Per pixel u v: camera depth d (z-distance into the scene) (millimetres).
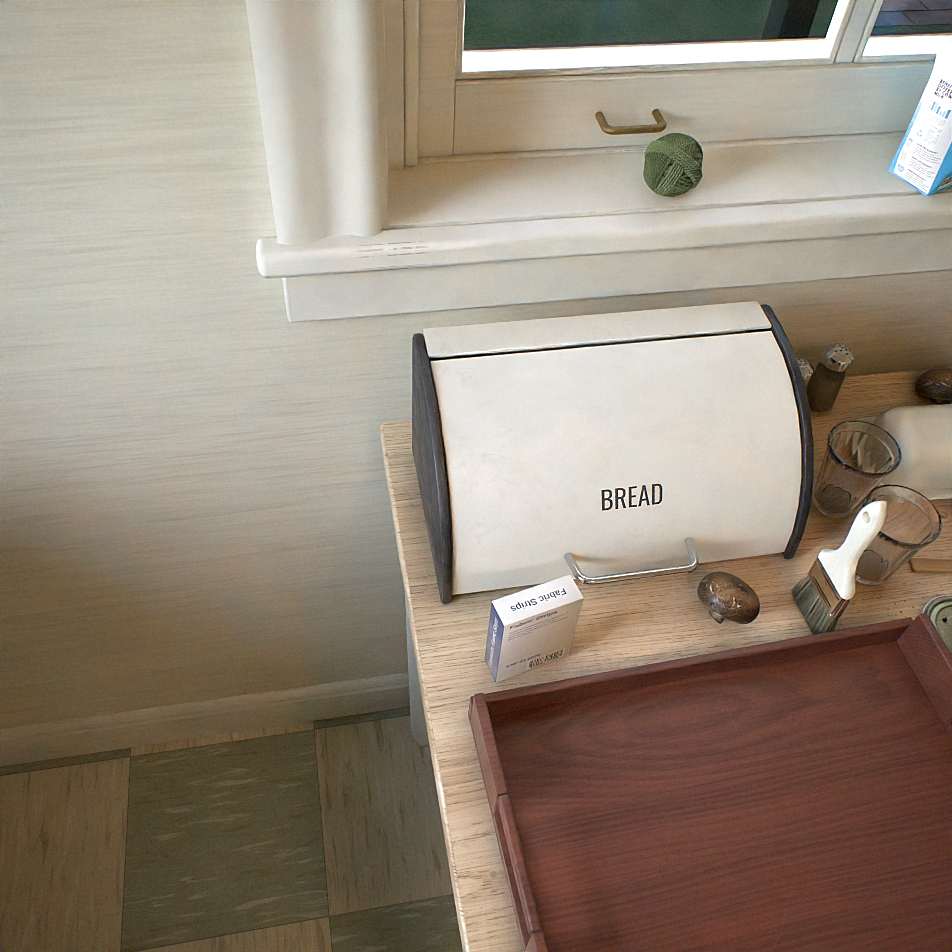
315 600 1327
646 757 789
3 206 781
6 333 879
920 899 726
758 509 886
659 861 734
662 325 900
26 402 949
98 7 676
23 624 1242
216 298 893
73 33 686
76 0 670
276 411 1024
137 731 1500
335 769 1532
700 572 922
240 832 1460
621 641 868
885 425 996
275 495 1133
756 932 705
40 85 711
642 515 865
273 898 1401
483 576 868
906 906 722
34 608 1220
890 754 802
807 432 872
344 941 1368
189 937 1360
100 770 1511
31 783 1492
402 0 799
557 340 878
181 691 1455
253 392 996
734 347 892
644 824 752
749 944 699
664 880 725
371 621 1399
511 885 708
